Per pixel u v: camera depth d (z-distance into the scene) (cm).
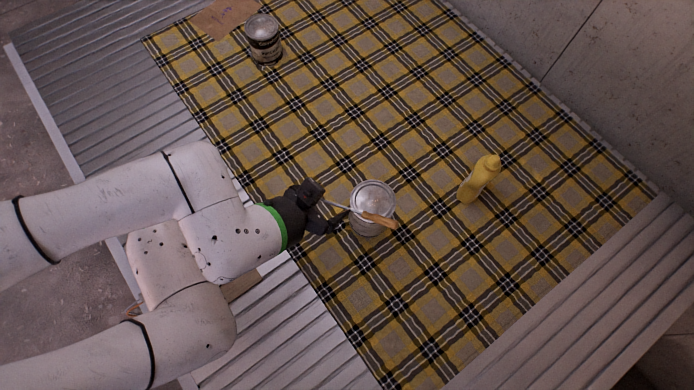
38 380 47.0
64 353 51.3
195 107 112.6
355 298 92.5
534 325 92.1
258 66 118.0
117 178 52.3
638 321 91.7
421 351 88.3
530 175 106.0
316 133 109.9
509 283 94.6
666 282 95.4
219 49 121.1
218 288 72.9
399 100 114.8
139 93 114.3
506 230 99.8
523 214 101.6
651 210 102.8
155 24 124.7
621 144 112.7
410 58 121.0
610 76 104.1
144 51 120.3
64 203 49.5
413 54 121.7
